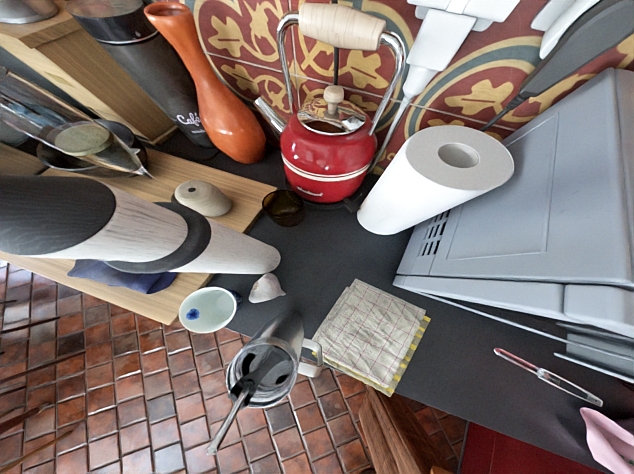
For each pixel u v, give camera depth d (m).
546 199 0.137
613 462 0.227
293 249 0.342
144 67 0.252
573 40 0.121
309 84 0.264
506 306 0.128
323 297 0.313
